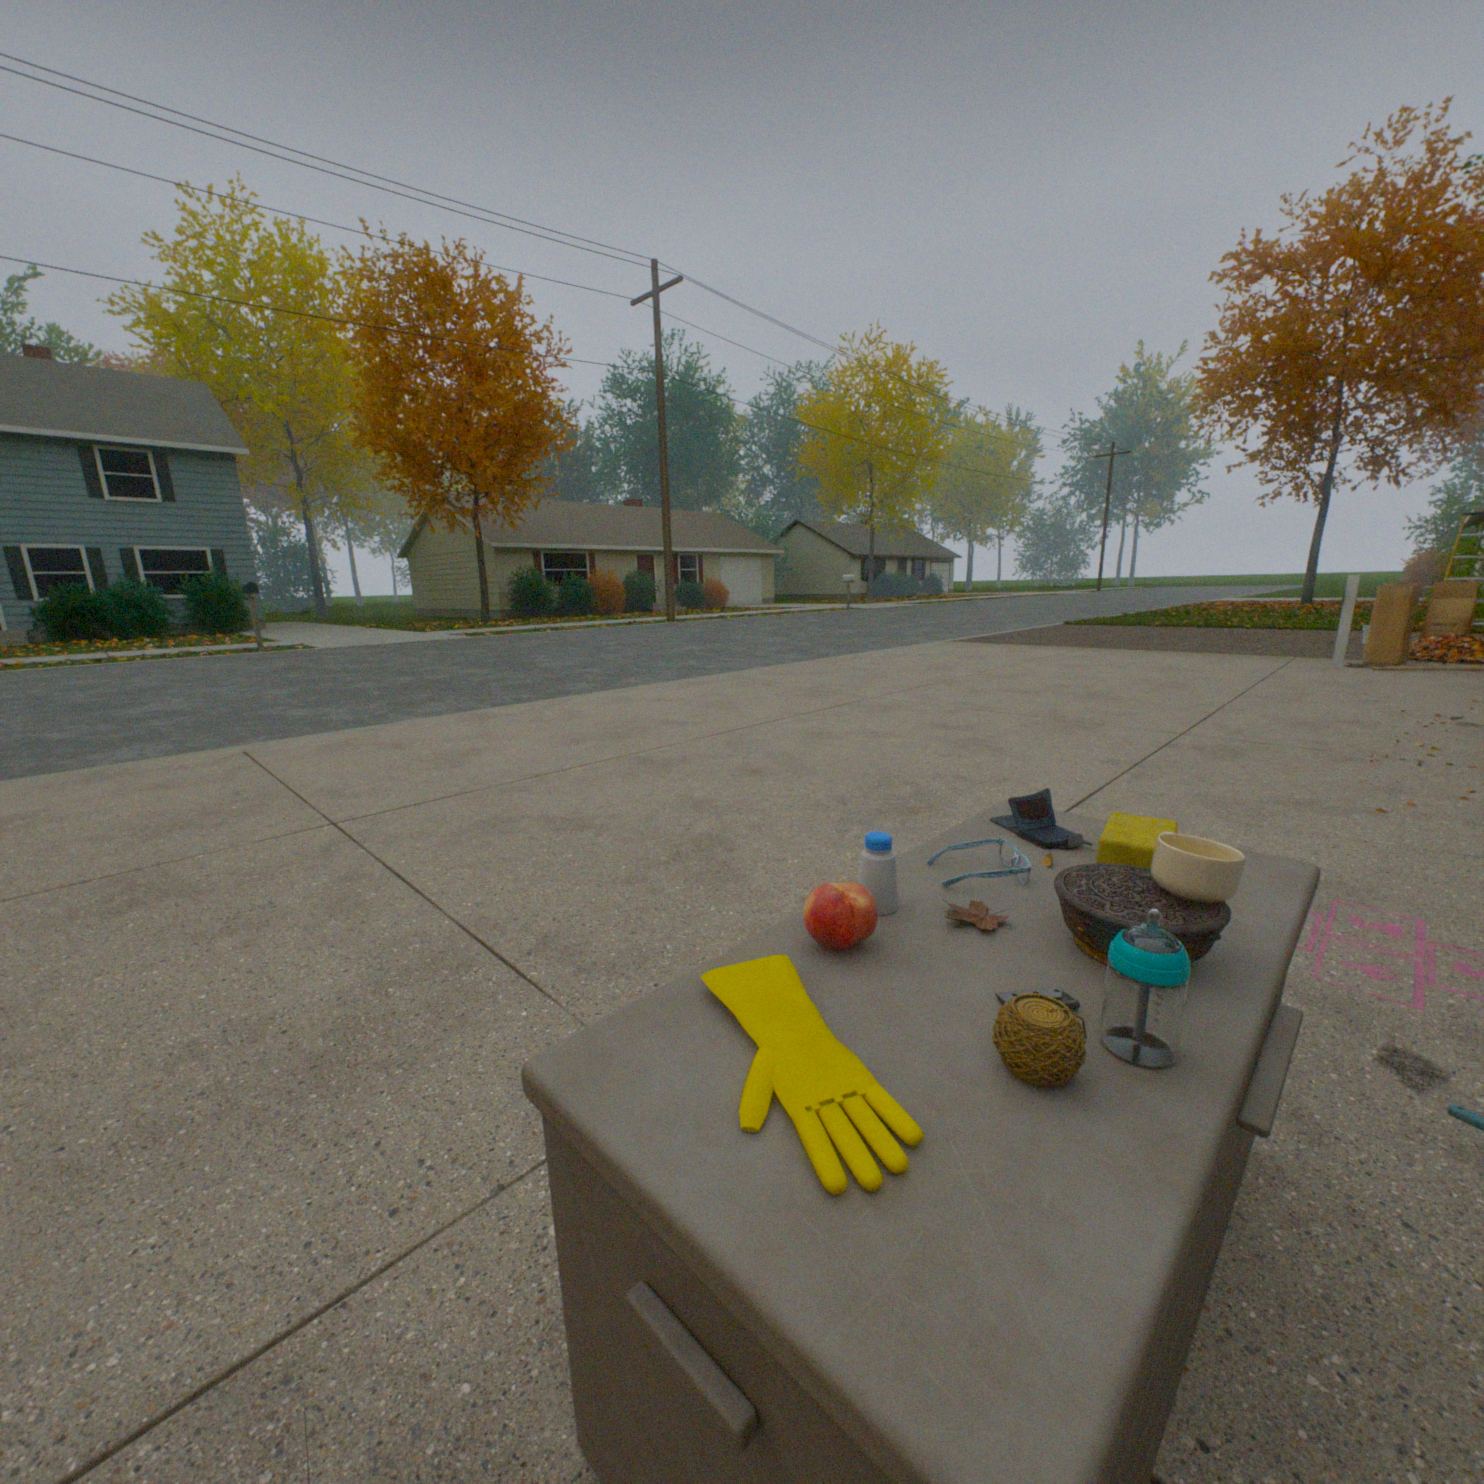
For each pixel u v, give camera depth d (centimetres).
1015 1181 52.3
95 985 179.2
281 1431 82.6
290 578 4069.1
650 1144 56.6
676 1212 50.6
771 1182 52.7
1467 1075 135.7
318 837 284.4
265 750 446.9
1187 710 504.1
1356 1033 148.8
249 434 2671.4
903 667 793.2
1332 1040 146.8
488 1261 102.9
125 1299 98.6
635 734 468.1
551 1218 109.7
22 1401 86.4
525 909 215.9
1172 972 61.3
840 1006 74.3
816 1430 43.9
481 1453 80.0
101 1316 96.4
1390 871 227.9
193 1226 109.8
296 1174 119.2
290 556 4119.5
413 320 1789.8
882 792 326.4
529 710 571.0
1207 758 372.3
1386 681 612.0
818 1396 41.0
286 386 2578.9
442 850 266.8
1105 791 319.7
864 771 363.2
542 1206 111.9
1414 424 1845.8
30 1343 93.1
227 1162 122.1
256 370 2555.9
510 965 184.8
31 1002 172.3
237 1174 119.5
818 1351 41.2
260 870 251.7
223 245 2708.1
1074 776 344.9
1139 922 75.8
